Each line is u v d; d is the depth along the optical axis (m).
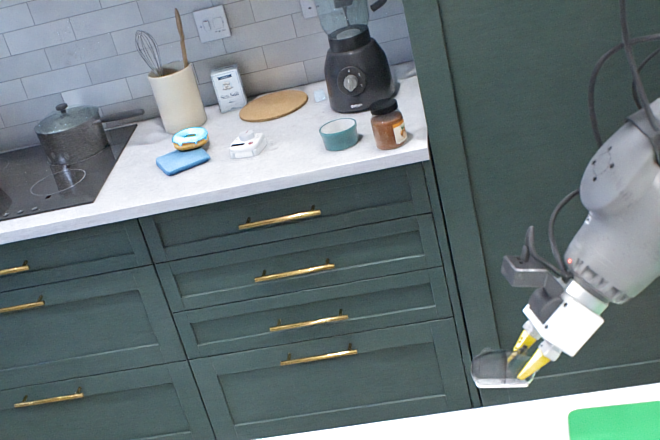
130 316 2.848
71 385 2.983
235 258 2.709
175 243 2.716
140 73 3.086
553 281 1.326
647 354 2.720
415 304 2.725
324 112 2.816
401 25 2.925
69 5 3.008
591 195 1.280
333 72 2.716
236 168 2.651
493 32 2.345
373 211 2.594
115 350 2.910
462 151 2.487
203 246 2.702
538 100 2.412
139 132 3.076
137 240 2.715
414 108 2.671
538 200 2.537
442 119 2.453
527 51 2.358
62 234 2.733
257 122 2.887
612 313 2.671
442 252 2.630
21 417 3.075
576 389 2.791
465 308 2.704
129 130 3.095
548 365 2.772
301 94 2.951
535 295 1.359
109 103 3.146
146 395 2.980
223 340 2.849
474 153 2.495
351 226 2.623
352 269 2.685
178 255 2.724
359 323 2.765
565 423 1.519
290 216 2.581
